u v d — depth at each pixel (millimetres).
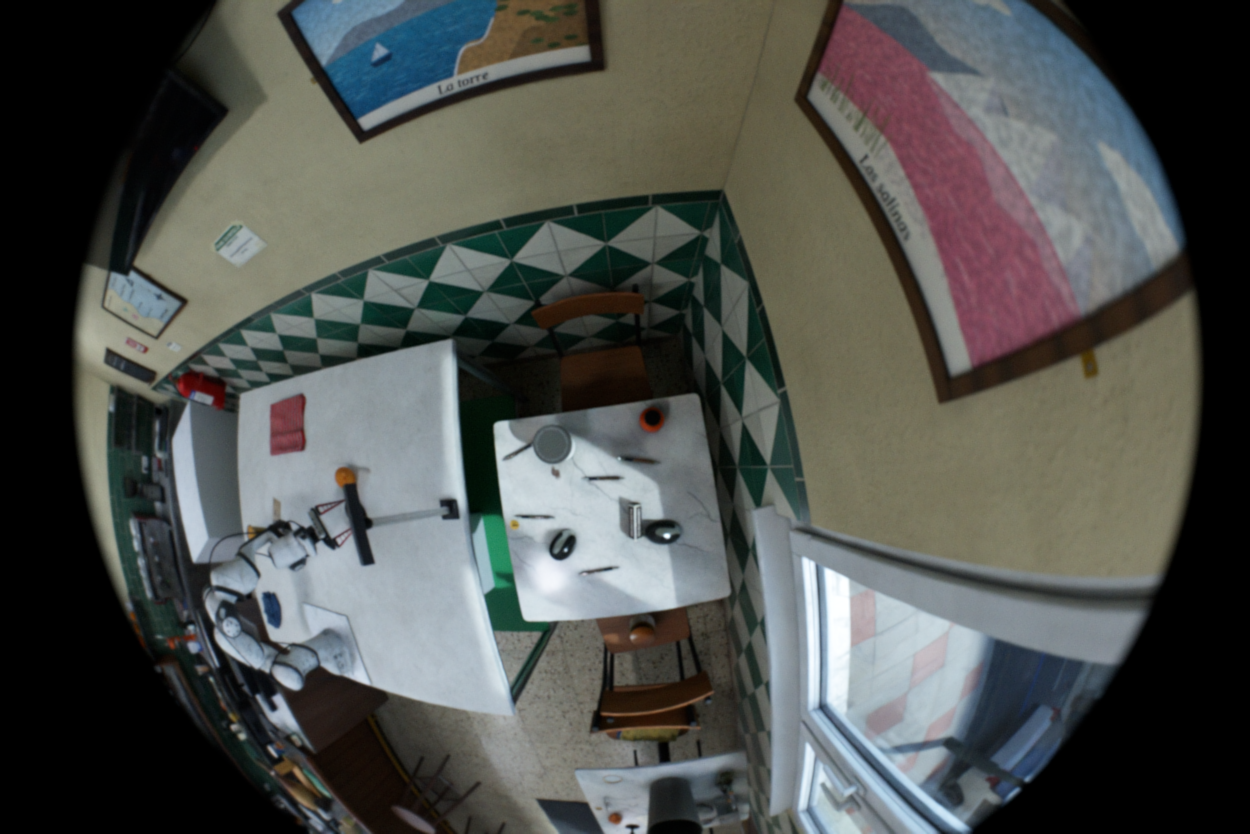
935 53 140
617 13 360
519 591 979
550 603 971
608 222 929
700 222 984
